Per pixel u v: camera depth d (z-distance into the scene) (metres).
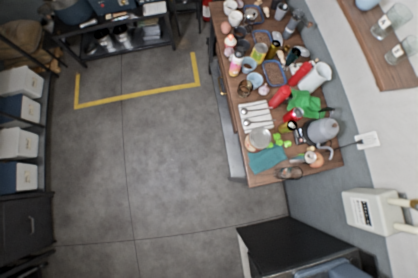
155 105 1.871
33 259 1.279
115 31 1.708
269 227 1.447
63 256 1.524
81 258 1.528
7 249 1.068
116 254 1.550
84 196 1.658
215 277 1.525
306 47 1.018
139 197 1.673
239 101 0.928
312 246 0.948
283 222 1.491
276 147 0.874
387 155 0.619
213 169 1.742
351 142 0.804
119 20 1.451
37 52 1.715
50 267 1.495
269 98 0.936
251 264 0.966
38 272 1.339
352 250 0.792
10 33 1.489
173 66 1.973
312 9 0.882
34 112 1.606
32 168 1.500
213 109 1.870
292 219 1.512
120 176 1.711
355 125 0.765
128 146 1.775
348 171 0.846
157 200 1.671
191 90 1.912
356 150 0.779
